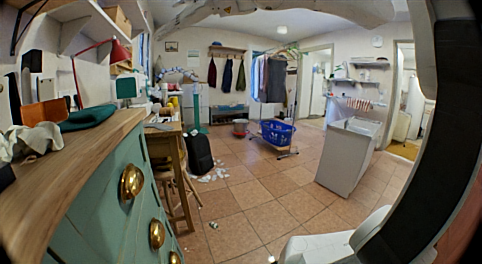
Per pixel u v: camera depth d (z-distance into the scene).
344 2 0.200
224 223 0.874
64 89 0.358
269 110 4.268
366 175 1.275
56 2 0.120
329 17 1.925
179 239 0.709
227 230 0.816
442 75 0.069
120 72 0.968
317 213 0.906
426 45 0.083
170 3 1.759
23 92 0.117
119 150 0.192
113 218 0.132
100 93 0.702
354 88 2.292
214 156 1.883
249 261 0.595
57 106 0.181
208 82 3.228
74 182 0.066
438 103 0.085
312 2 0.228
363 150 0.877
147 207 0.275
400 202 0.138
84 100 0.524
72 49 0.368
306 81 3.916
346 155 1.012
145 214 0.248
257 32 3.245
